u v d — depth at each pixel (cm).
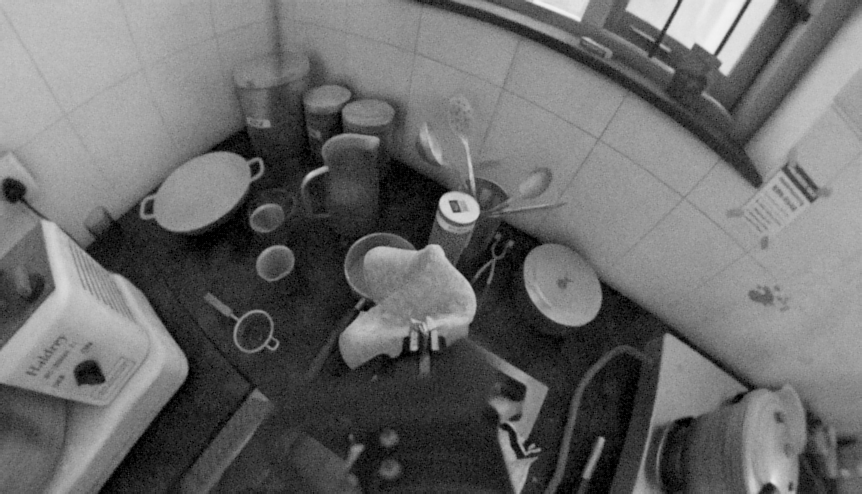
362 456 9.3
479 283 59.6
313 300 50.6
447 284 29.5
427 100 59.1
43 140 24.1
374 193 53.7
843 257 24.0
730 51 32.8
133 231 48.8
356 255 53.3
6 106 15.4
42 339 12.7
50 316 13.6
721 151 32.5
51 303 14.0
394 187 70.7
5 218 20.6
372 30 52.6
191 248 50.2
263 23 58.8
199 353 39.7
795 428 28.5
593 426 45.3
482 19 40.4
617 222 54.1
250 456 83.4
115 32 27.9
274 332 45.5
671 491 30.0
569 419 44.7
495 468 8.9
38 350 12.2
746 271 41.0
